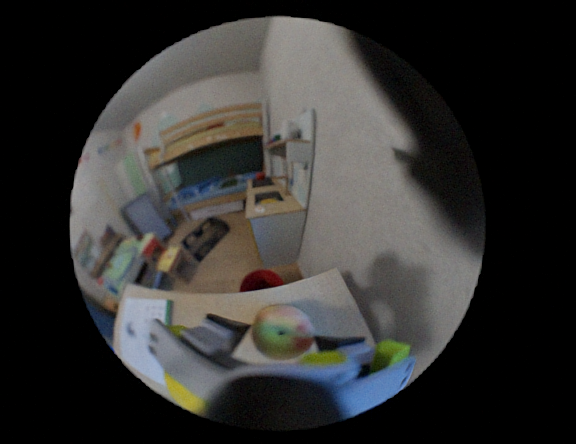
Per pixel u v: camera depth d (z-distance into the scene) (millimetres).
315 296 135
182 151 827
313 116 264
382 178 146
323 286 146
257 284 698
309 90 209
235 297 136
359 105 105
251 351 72
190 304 111
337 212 340
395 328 76
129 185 775
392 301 118
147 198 727
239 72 588
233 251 1058
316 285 150
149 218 810
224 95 900
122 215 424
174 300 107
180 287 655
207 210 1500
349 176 245
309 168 418
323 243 470
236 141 1606
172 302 102
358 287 248
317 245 533
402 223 119
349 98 113
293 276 834
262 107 769
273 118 774
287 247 756
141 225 700
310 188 500
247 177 1578
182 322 82
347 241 306
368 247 218
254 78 764
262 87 809
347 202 281
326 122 238
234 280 801
